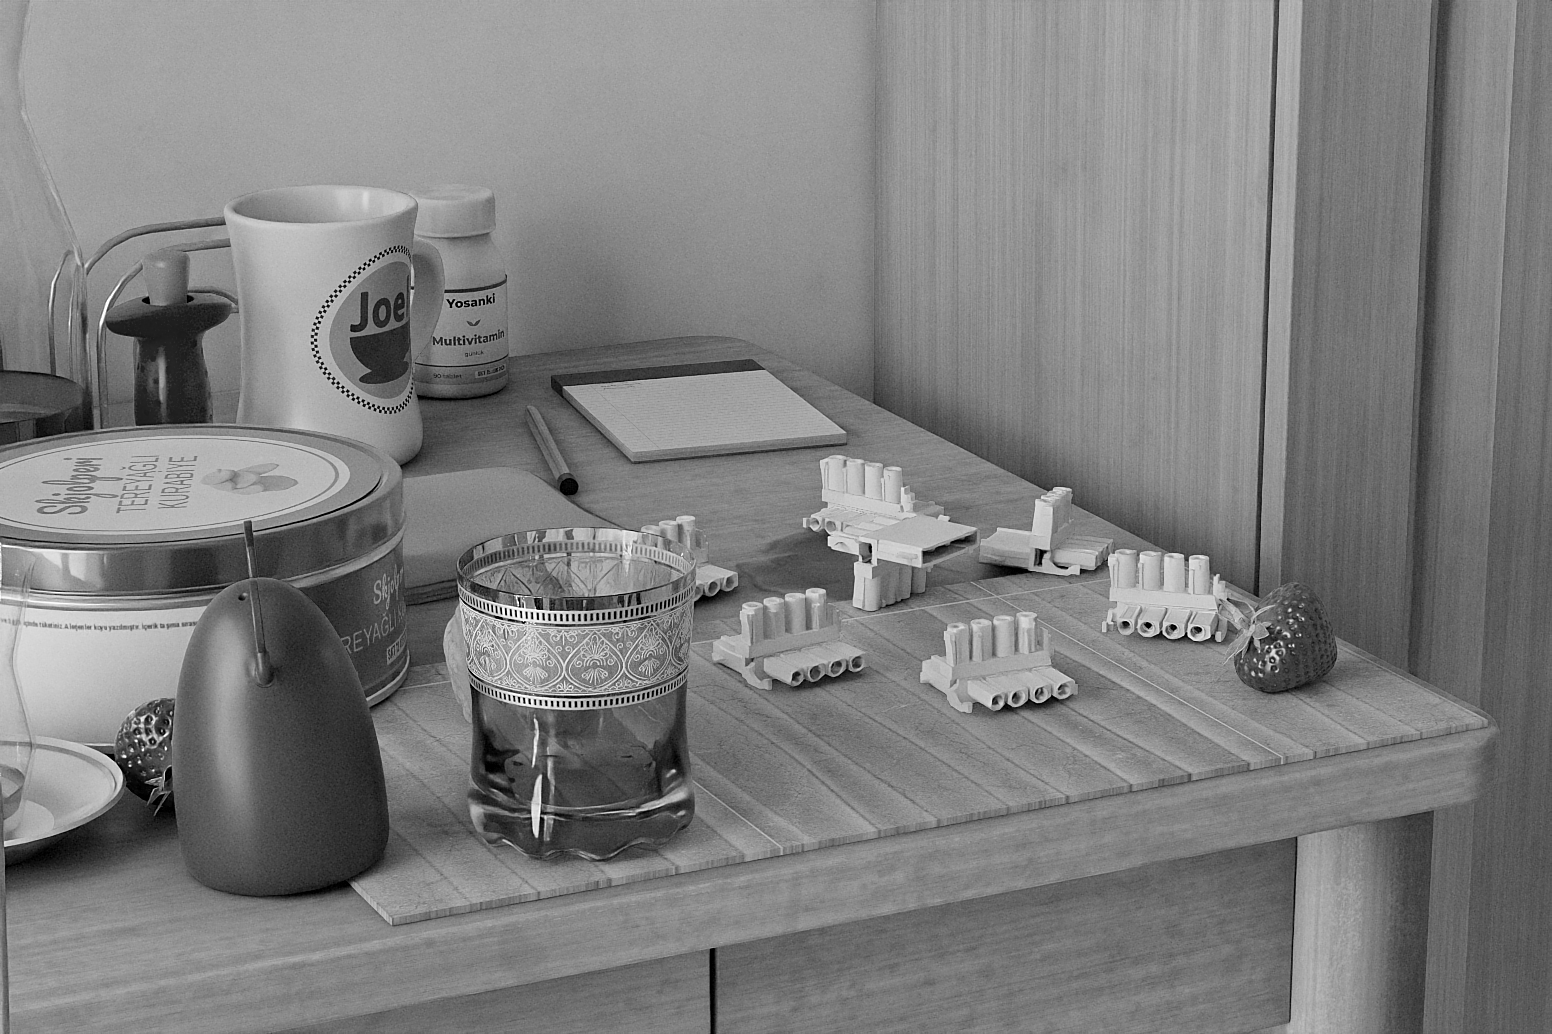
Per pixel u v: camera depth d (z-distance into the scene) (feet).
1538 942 6.214
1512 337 5.876
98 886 4.286
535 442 6.036
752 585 5.331
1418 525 5.918
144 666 4.620
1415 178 5.716
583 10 6.531
